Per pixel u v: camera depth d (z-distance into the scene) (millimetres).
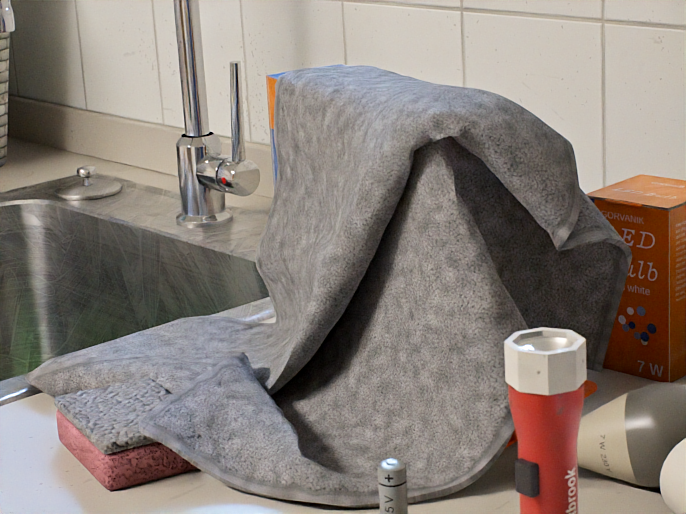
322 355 1021
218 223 1464
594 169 1248
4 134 1756
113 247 1521
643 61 1187
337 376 993
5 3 1297
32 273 1620
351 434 956
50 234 1603
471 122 889
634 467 859
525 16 1266
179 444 909
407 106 916
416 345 925
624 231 1020
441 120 890
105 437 915
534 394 730
